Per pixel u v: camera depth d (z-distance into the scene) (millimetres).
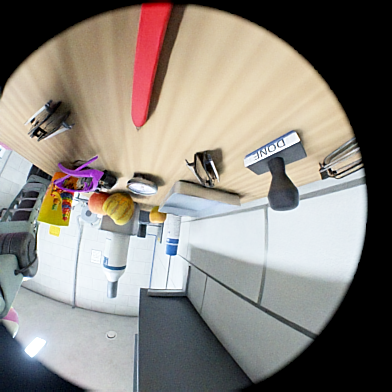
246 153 107
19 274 113
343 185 68
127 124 94
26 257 138
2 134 77
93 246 1697
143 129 100
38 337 562
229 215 331
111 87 58
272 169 85
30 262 147
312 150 68
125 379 496
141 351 167
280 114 54
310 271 95
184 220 741
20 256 126
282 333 91
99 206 310
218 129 87
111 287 371
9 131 77
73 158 157
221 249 335
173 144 117
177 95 64
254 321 149
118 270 376
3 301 56
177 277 656
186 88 58
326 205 91
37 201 258
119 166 178
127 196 309
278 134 71
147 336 218
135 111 70
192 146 116
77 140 115
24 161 1264
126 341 998
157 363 140
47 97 55
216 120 79
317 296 72
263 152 88
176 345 195
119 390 377
